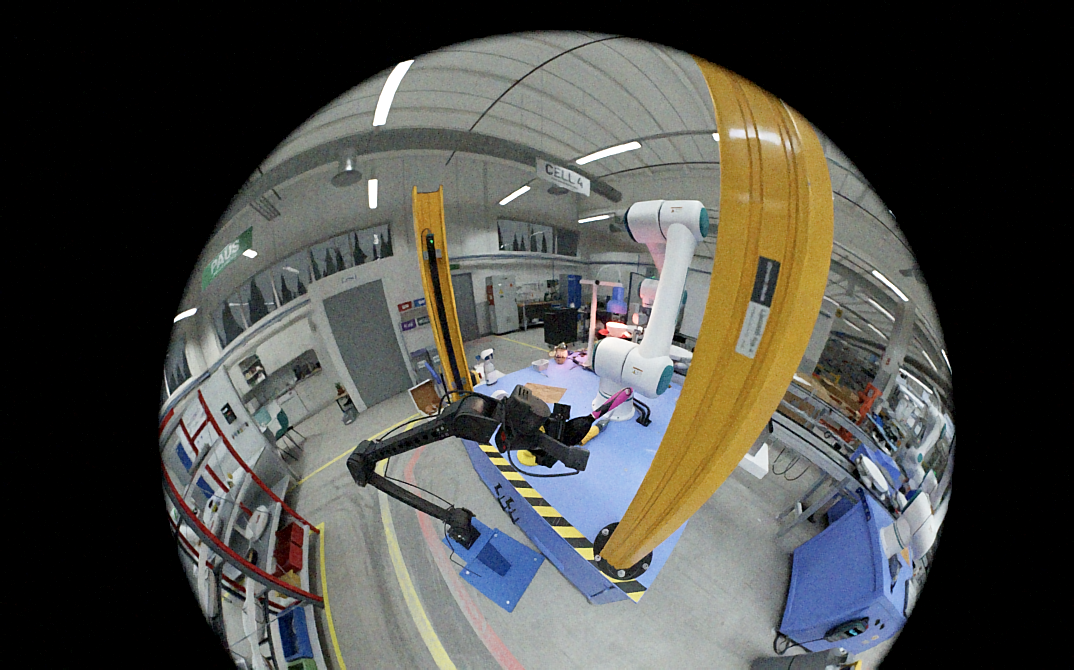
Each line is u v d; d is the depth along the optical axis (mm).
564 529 575
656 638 727
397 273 2057
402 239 2714
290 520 963
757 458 676
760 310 82
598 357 882
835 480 769
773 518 1163
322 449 1888
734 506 1350
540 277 5971
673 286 568
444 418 319
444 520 581
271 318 1248
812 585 438
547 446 368
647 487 251
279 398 1871
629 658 659
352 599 714
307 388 2403
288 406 2103
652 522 272
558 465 777
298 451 1807
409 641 639
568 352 1704
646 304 1062
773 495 1346
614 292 1147
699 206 345
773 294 70
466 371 1058
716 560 1035
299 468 1545
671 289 577
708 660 528
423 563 1073
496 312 5251
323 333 1636
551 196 4190
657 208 438
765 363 96
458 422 308
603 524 584
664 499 235
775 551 934
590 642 761
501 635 785
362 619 635
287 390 1986
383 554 1055
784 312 69
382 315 2250
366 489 1491
